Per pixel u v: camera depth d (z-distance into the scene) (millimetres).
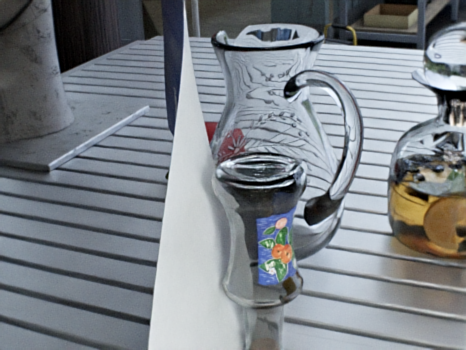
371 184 955
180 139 499
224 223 599
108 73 1543
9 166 1076
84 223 889
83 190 993
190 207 513
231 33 5470
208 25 5791
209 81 1444
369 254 795
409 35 4412
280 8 4489
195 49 1704
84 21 2179
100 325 685
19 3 1091
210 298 537
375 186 948
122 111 1254
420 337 642
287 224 527
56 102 1173
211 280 545
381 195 926
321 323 674
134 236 856
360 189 942
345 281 738
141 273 772
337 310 690
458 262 758
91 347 653
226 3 6694
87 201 948
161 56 1668
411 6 4810
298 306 701
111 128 1179
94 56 2226
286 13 4485
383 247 798
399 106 1248
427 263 770
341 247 806
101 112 1256
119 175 1023
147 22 5277
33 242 859
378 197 917
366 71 1463
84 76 1534
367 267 761
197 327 506
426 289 714
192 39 1806
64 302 732
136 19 4887
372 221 857
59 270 788
